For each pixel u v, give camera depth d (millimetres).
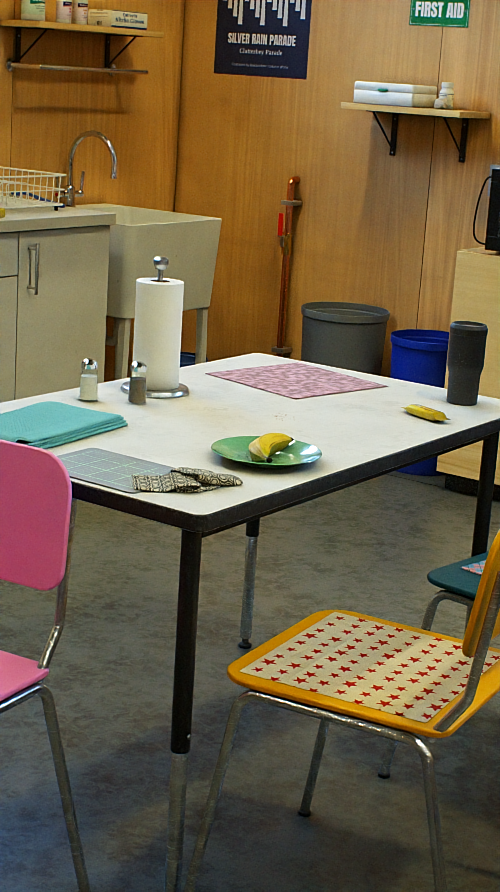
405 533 4865
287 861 2796
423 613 4146
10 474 2494
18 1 5473
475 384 3271
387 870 2786
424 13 5614
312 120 5977
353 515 5027
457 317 5231
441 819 2992
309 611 4106
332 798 3052
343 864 2797
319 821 2954
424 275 5800
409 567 4529
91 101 5895
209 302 5801
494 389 5193
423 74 5660
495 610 2244
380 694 2446
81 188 5857
